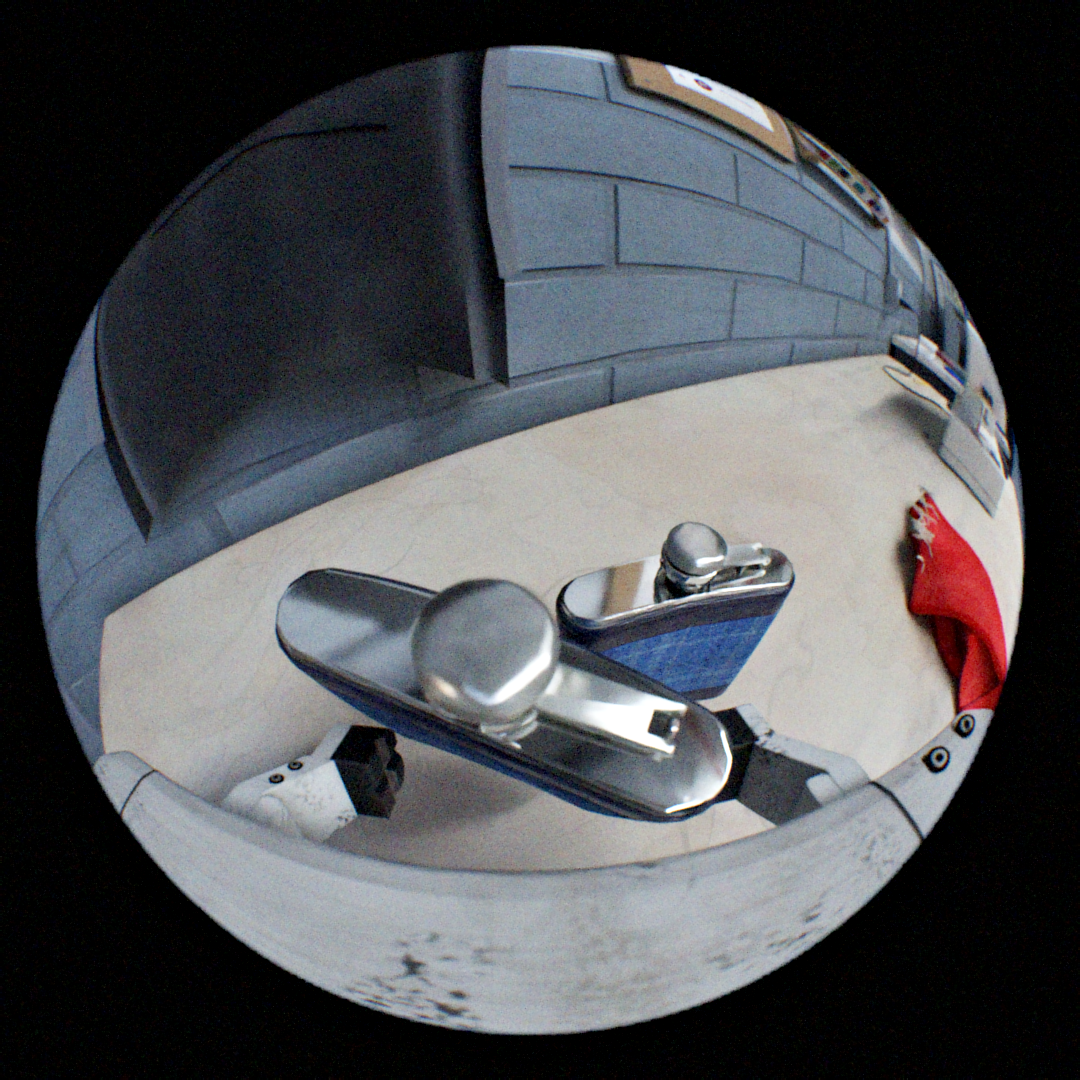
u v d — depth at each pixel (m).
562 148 0.229
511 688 0.056
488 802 0.173
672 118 0.219
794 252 0.418
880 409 0.489
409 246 0.210
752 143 0.255
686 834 0.152
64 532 0.166
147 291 0.117
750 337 0.489
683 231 0.335
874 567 0.259
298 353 0.206
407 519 0.319
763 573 0.143
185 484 0.255
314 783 0.068
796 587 0.254
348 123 0.115
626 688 0.064
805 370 0.569
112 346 0.114
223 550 0.304
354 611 0.077
